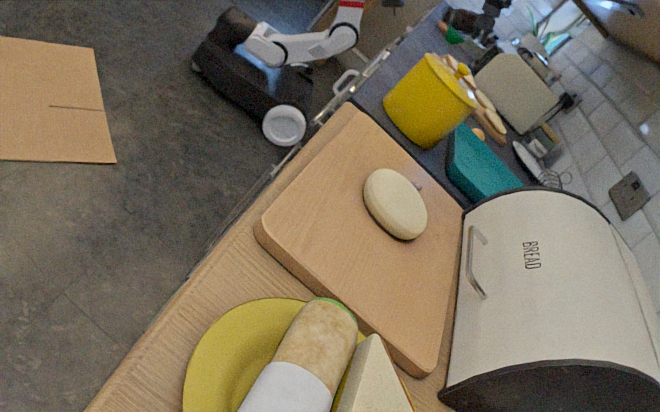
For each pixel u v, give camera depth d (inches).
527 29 121.63
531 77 57.27
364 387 11.89
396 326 17.32
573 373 15.11
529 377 15.68
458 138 39.94
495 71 58.32
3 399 32.82
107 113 64.76
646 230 32.82
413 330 17.85
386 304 17.77
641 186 36.47
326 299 13.72
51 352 39.55
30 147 51.19
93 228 52.14
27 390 35.25
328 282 16.39
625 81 52.85
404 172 26.27
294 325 12.83
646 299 21.73
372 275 18.33
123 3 84.81
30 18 63.55
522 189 27.62
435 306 19.93
